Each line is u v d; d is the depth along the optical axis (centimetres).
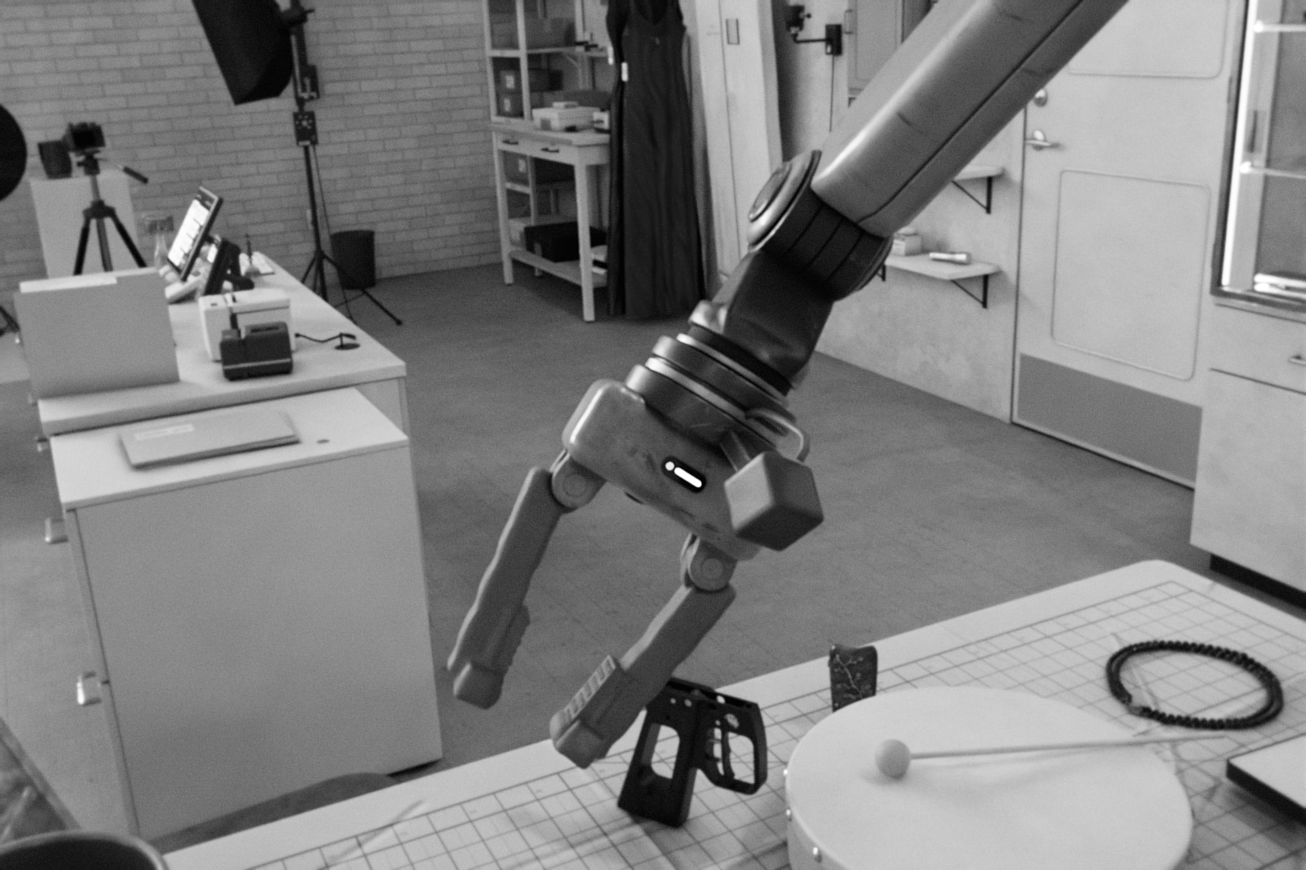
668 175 614.9
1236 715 98.8
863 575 347.0
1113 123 396.7
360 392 283.6
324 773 255.3
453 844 87.6
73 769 272.4
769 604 332.8
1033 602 118.6
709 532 49.4
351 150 749.9
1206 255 374.2
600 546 373.7
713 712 83.4
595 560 364.3
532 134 653.9
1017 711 91.1
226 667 240.3
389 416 288.1
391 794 93.6
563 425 484.7
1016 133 433.8
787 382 50.2
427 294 725.9
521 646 316.7
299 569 241.8
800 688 105.5
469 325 648.5
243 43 576.8
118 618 228.8
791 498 42.6
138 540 226.8
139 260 514.0
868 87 48.4
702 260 643.9
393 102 753.6
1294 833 84.8
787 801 82.8
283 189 738.3
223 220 727.8
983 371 472.7
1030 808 80.2
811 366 547.6
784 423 45.7
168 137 703.5
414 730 262.0
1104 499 390.9
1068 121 413.2
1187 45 367.3
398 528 248.7
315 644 247.2
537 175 754.8
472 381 548.8
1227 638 110.5
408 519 249.1
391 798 93.1
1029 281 442.2
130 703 233.8
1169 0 370.1
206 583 234.4
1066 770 84.0
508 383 543.3
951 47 41.9
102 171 642.4
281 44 591.8
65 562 379.7
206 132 711.6
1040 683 104.6
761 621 323.9
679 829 88.1
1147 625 113.4
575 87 757.3
